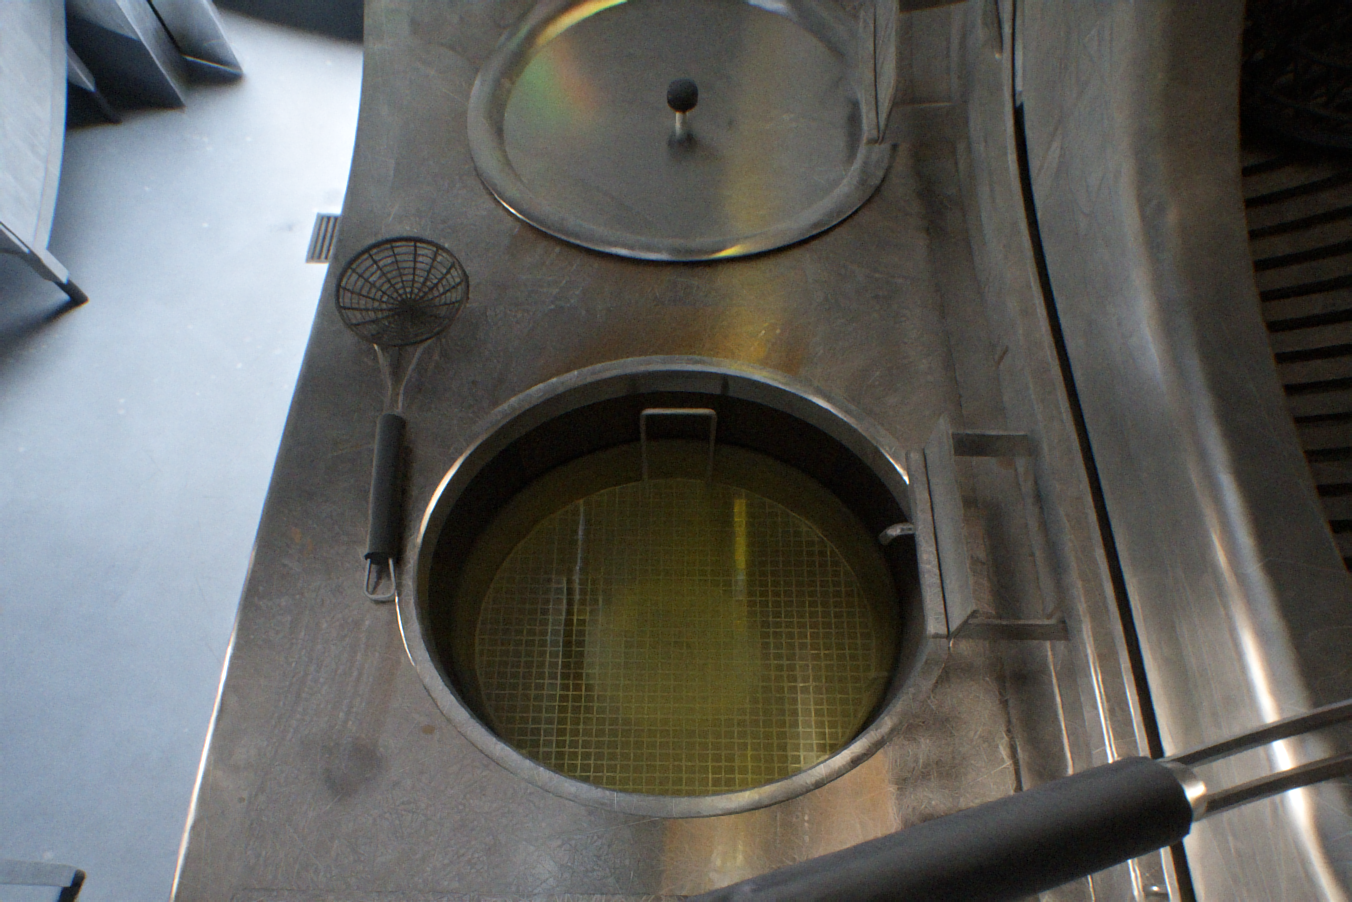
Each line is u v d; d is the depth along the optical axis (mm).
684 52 807
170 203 2011
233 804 515
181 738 1474
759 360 653
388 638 559
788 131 765
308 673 549
